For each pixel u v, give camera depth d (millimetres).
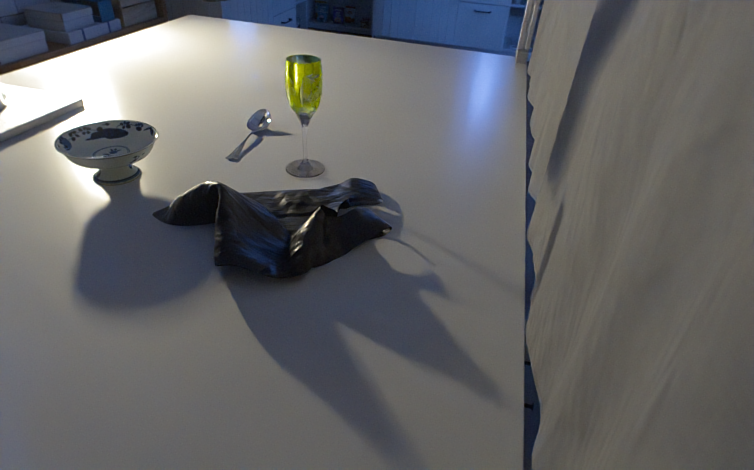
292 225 769
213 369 537
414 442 481
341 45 1684
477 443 484
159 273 660
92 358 538
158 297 623
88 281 638
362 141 1049
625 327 315
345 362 557
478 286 681
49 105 1058
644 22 377
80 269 657
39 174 852
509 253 749
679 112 296
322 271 686
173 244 714
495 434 493
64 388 505
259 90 1267
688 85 295
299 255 664
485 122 1184
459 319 625
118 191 823
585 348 373
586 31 701
